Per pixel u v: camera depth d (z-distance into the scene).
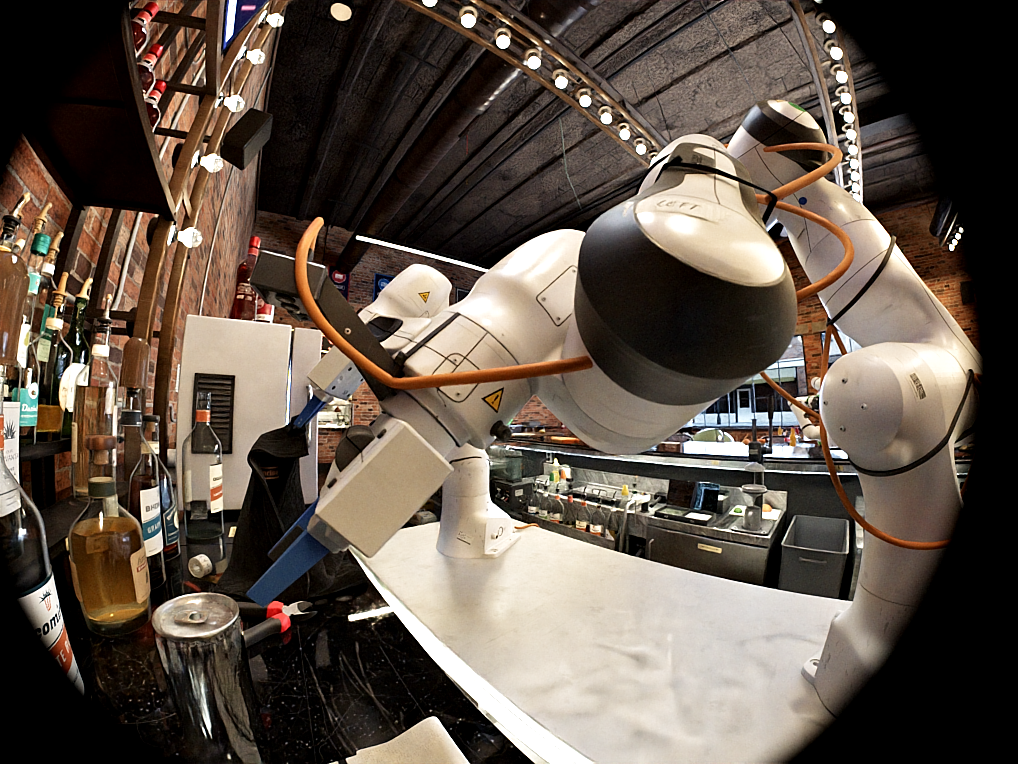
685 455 1.744
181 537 0.533
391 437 0.145
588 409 0.186
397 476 0.143
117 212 0.765
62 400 0.397
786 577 0.999
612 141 4.576
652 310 0.109
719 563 1.245
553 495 2.176
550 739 0.235
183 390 0.679
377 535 0.137
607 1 2.393
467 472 0.721
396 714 0.224
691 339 0.105
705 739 0.189
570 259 0.222
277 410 0.805
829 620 0.293
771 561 1.152
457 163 5.308
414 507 0.144
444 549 0.704
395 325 0.227
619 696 0.274
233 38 0.679
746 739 0.172
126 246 0.970
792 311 0.103
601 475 2.433
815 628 0.290
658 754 0.188
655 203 0.119
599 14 2.564
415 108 4.075
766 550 1.088
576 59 2.098
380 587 0.576
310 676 0.258
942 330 0.170
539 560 0.665
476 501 0.718
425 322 0.214
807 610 0.334
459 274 9.091
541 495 2.267
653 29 2.620
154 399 0.822
